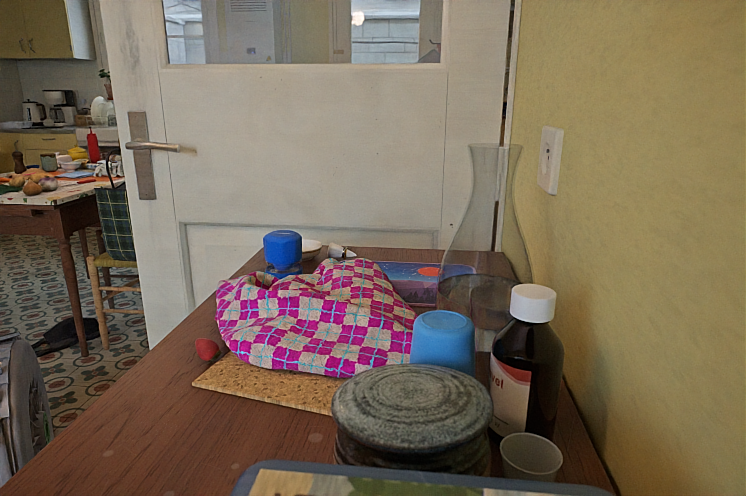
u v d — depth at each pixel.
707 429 0.268
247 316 0.581
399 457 0.289
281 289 0.617
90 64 4.574
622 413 0.380
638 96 0.372
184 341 0.582
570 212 0.536
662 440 0.317
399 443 0.281
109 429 0.429
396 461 0.289
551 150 0.592
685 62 0.305
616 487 0.387
